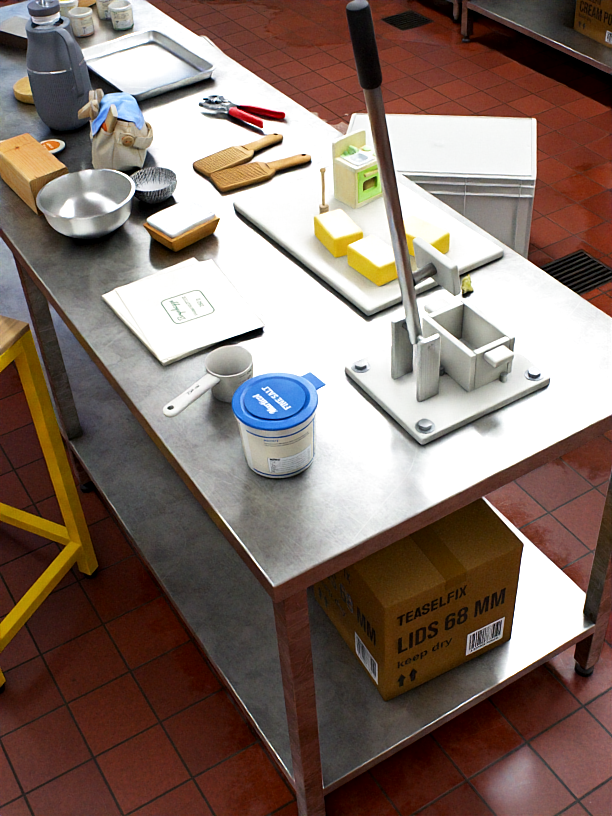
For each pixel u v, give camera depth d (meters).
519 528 2.606
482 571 1.907
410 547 1.929
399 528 1.505
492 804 2.063
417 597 1.854
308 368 1.771
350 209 2.119
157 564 2.319
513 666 2.071
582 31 4.391
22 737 2.231
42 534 2.519
